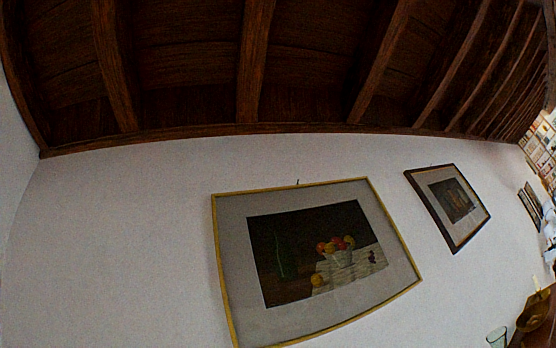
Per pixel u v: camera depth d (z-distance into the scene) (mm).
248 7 348
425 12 485
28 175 269
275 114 681
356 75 645
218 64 551
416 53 651
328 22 515
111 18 235
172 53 456
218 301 299
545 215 557
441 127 1029
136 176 441
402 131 862
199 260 346
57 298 149
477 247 468
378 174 627
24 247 151
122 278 265
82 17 221
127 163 461
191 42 454
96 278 238
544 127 1861
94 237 294
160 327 230
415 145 835
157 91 539
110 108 478
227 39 494
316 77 685
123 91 399
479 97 952
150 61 456
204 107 600
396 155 732
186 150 543
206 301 293
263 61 478
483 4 310
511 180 980
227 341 249
